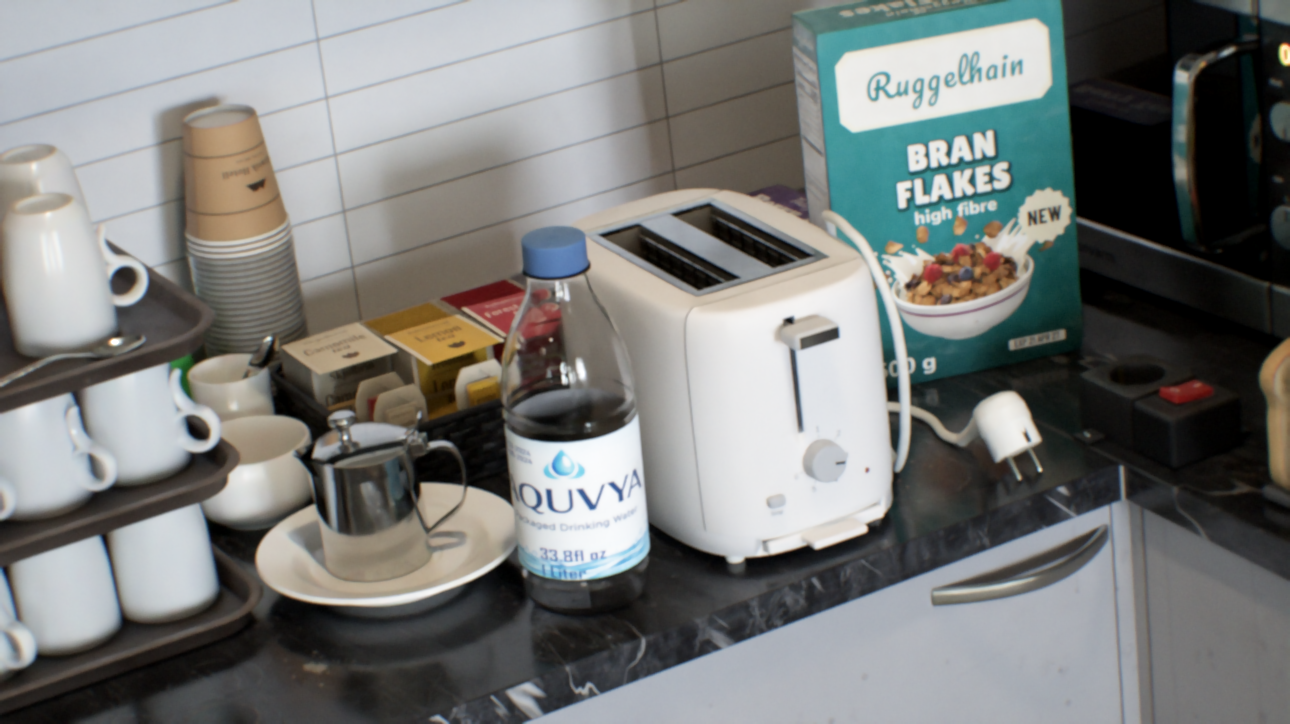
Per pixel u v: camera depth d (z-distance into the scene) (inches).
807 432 88.61
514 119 107.88
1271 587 89.64
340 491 89.60
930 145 97.24
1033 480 92.88
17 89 98.93
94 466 88.94
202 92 102.02
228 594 91.23
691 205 94.65
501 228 108.82
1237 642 91.79
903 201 97.66
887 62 96.00
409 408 96.30
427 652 87.23
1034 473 93.29
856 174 97.00
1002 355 100.35
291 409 99.38
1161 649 95.20
